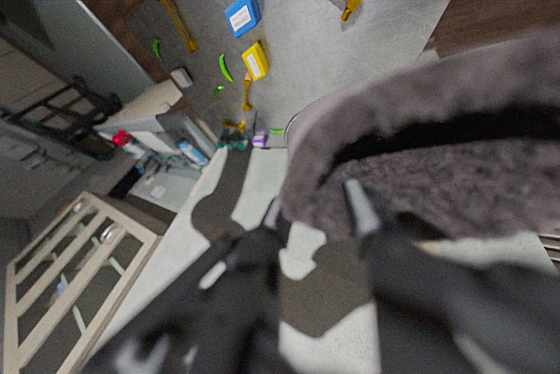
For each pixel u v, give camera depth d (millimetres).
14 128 2033
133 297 499
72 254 769
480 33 634
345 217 78
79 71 1866
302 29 271
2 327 849
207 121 637
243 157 716
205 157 874
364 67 291
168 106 794
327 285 339
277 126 520
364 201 54
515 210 60
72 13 1187
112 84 1878
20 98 1809
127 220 755
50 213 2039
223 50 352
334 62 300
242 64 366
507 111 67
